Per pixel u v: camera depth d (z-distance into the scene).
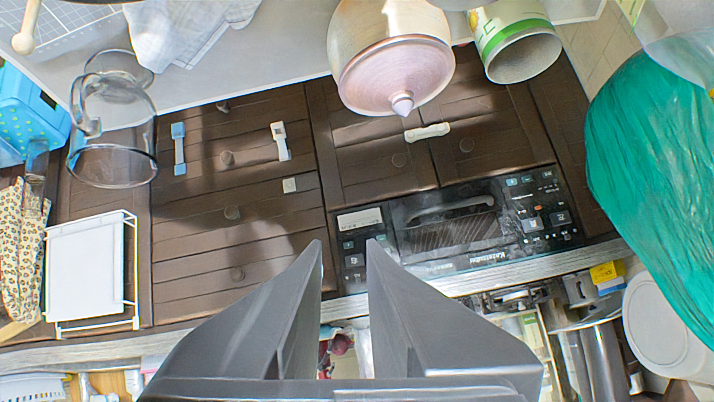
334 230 1.061
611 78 0.630
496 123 1.090
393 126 1.128
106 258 1.032
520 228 0.982
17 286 1.013
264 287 0.100
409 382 0.063
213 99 0.473
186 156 1.176
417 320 0.083
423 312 0.086
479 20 0.370
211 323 0.082
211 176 1.143
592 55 1.007
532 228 0.967
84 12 0.319
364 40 0.322
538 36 0.389
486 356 0.070
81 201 1.177
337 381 0.064
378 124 1.136
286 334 0.079
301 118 1.170
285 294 0.096
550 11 0.429
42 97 1.233
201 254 1.068
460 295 0.940
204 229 1.091
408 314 0.085
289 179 1.108
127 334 1.029
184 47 0.371
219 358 0.070
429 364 0.068
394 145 1.107
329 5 0.378
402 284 0.101
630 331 0.860
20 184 1.124
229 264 1.049
